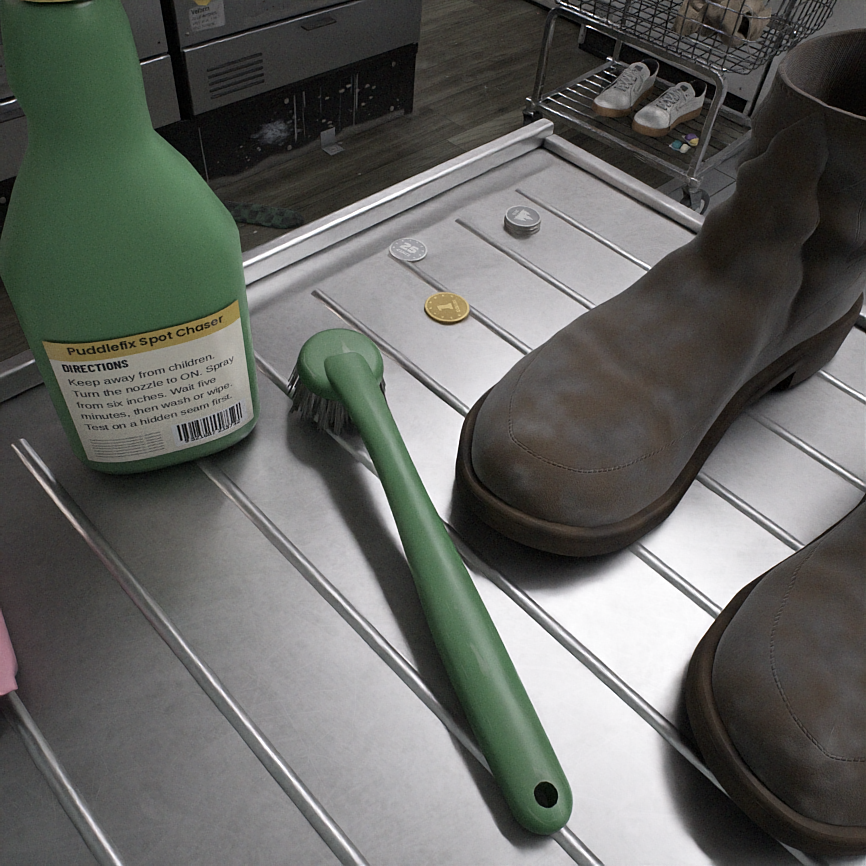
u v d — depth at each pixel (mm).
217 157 1995
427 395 422
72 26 236
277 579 344
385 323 457
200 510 364
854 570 308
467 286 485
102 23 241
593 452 345
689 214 542
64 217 272
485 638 311
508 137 574
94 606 329
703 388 359
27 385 399
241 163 2059
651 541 372
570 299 484
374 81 2215
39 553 343
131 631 323
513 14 2943
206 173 2000
